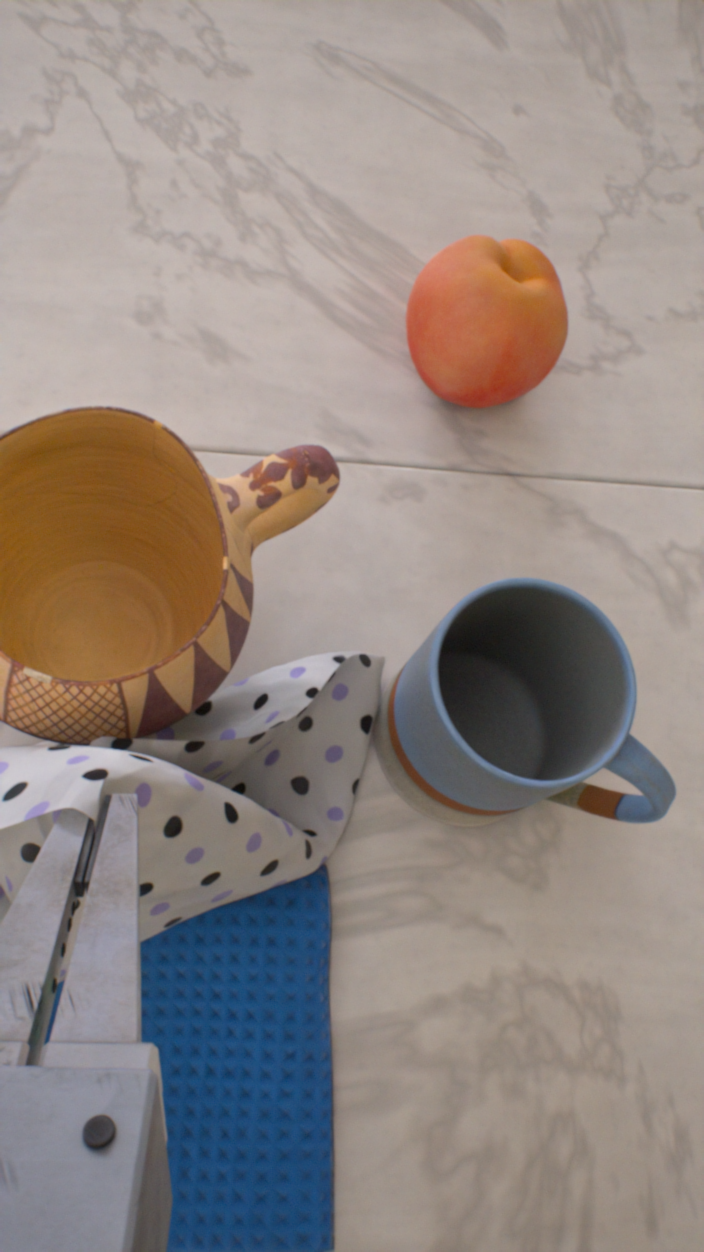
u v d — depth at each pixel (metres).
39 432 0.388
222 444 0.516
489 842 0.480
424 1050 0.447
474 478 0.537
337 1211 0.423
